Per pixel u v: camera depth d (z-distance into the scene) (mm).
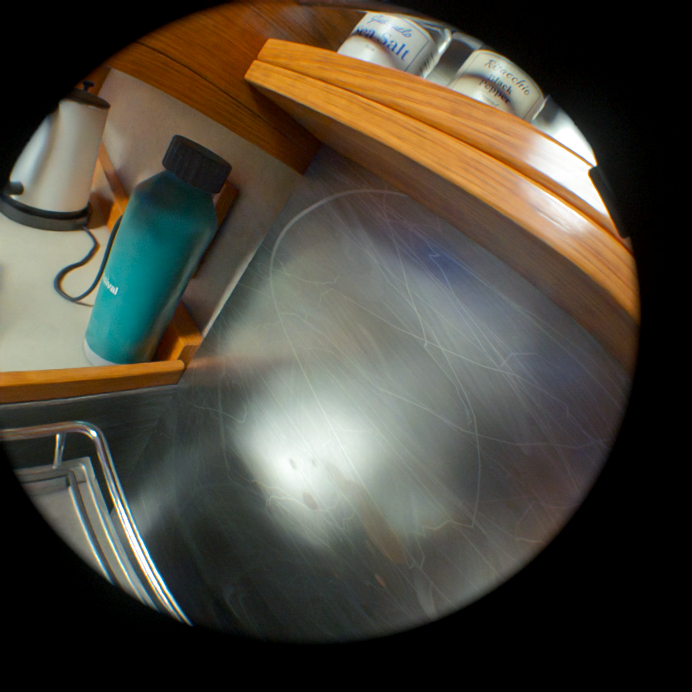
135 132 565
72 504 235
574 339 132
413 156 98
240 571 282
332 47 173
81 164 407
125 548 502
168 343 358
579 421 128
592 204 66
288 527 242
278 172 297
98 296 275
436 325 175
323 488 222
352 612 200
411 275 186
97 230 504
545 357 140
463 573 155
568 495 126
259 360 269
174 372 336
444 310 173
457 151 89
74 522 223
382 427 194
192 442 335
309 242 237
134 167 548
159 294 271
